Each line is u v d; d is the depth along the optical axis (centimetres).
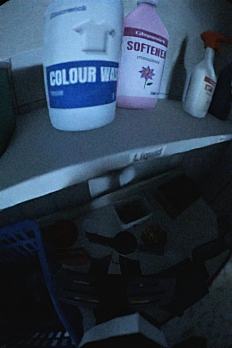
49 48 6.3
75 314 21.4
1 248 25.6
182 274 27.6
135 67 14.7
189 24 14.0
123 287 11.3
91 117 12.7
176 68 28.0
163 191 68.3
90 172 11.3
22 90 17.3
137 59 13.6
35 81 17.6
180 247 47.9
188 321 23.3
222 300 26.0
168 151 14.9
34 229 24.3
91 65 8.4
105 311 7.6
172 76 30.2
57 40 5.6
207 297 29.2
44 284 29.5
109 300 9.0
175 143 14.4
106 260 17.8
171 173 71.3
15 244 27.5
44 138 12.7
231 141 112.1
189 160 81.0
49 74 8.6
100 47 7.2
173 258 44.6
